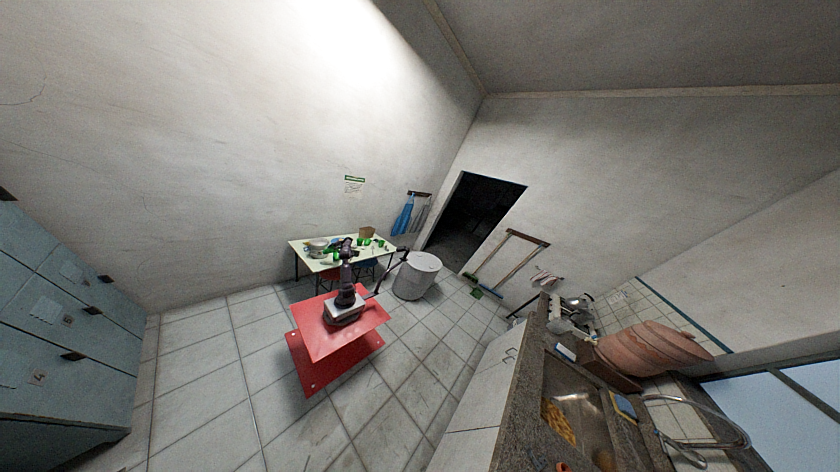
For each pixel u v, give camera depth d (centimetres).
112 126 68.9
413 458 93.1
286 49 84.4
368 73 112.0
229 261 132.1
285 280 181.6
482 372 125.6
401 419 106.2
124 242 91.1
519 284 224.2
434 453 91.4
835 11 66.7
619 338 90.3
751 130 107.4
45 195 69.2
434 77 142.7
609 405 80.3
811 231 82.6
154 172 82.8
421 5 107.0
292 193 129.6
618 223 153.8
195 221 104.1
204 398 92.7
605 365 90.5
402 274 185.1
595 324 147.3
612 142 144.3
